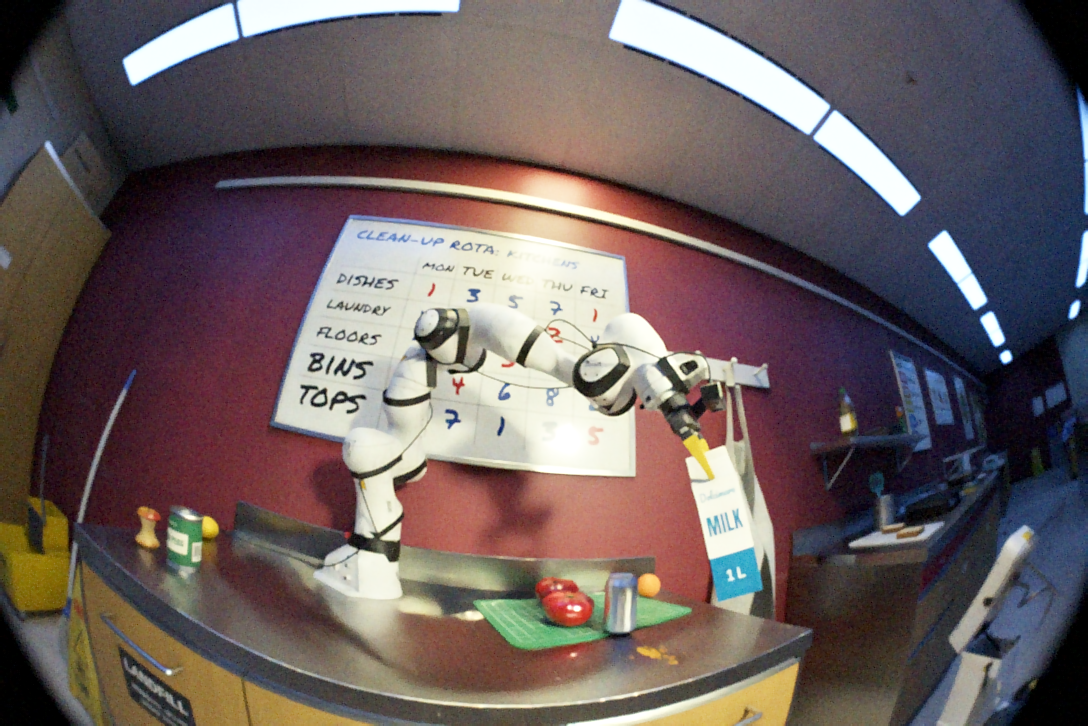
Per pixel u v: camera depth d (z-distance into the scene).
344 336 1.033
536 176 1.557
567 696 0.285
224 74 0.838
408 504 0.885
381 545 0.625
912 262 1.624
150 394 0.748
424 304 1.141
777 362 1.402
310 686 0.211
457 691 0.277
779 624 0.408
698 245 1.560
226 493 0.736
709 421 1.193
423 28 0.927
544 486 0.989
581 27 0.937
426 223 1.282
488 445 0.996
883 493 1.247
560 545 0.922
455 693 0.271
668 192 1.687
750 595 0.769
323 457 0.878
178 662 0.150
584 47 1.020
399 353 1.053
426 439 0.964
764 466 1.162
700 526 1.019
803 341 1.516
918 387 1.766
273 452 0.839
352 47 0.949
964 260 1.331
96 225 0.721
